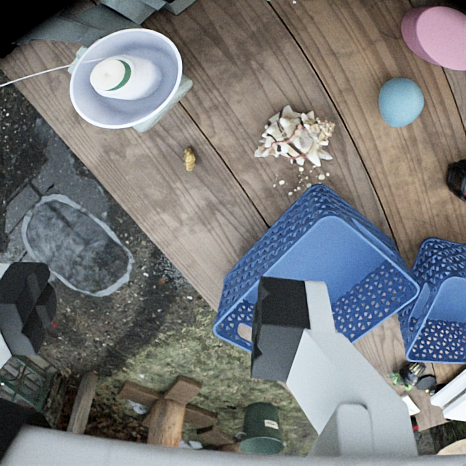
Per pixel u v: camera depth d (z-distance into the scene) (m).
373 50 0.329
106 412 2.499
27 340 0.073
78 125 0.401
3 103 0.830
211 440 2.684
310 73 0.366
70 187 1.198
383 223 0.551
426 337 0.676
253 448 2.393
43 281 0.077
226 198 0.522
